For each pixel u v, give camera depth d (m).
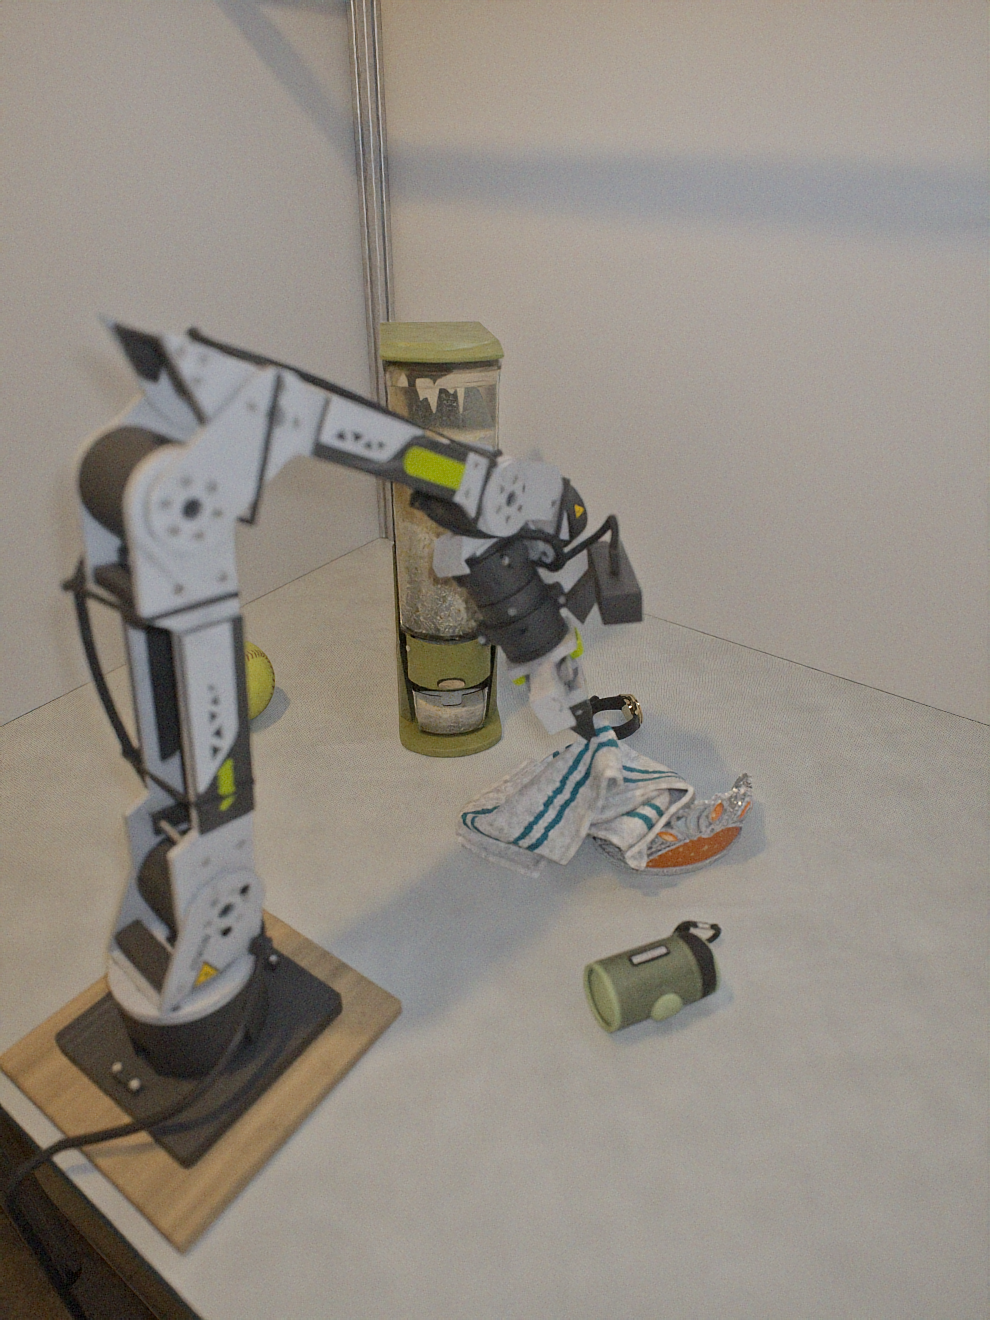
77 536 0.928
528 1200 0.528
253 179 0.964
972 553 0.885
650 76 0.862
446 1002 0.646
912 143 0.762
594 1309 0.480
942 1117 0.576
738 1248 0.507
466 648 0.851
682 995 0.617
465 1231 0.513
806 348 0.890
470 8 0.936
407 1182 0.536
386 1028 0.622
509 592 0.639
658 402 1.013
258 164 0.963
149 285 0.903
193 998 0.534
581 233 0.976
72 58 0.772
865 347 0.857
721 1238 0.512
